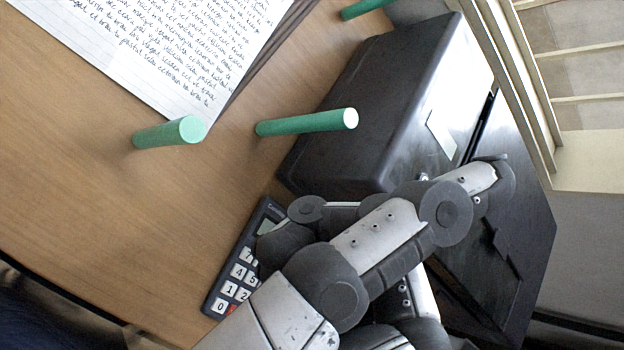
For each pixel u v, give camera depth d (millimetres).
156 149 290
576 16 1933
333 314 108
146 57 278
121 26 265
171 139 192
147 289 286
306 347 101
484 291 372
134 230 280
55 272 243
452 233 124
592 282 791
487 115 356
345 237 123
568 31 2040
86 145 256
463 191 126
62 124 245
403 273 120
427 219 121
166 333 296
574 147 619
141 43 275
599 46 461
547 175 578
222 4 317
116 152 270
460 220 125
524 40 510
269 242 163
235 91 330
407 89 298
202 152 315
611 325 933
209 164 319
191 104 304
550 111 590
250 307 111
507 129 383
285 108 368
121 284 273
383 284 118
